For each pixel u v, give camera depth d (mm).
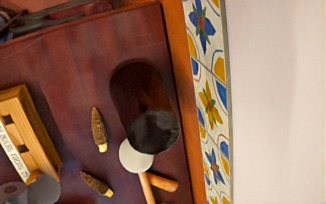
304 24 130
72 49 392
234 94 248
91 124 460
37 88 404
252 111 221
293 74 153
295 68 149
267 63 178
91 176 505
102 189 509
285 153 185
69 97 426
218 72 261
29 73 390
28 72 389
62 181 501
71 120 446
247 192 281
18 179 473
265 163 222
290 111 166
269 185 223
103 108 452
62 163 479
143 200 582
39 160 414
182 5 316
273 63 171
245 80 218
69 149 472
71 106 434
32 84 399
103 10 901
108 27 391
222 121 289
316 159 150
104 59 413
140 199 578
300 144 164
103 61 414
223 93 264
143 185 514
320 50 124
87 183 503
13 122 375
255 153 237
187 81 398
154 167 543
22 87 389
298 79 149
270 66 176
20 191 131
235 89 243
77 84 420
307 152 158
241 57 213
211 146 357
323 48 121
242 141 260
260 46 180
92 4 882
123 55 418
